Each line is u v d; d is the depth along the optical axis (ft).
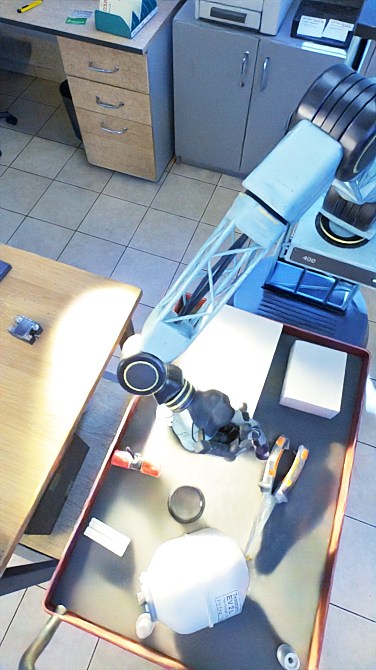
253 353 2.861
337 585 4.609
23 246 6.788
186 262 6.695
